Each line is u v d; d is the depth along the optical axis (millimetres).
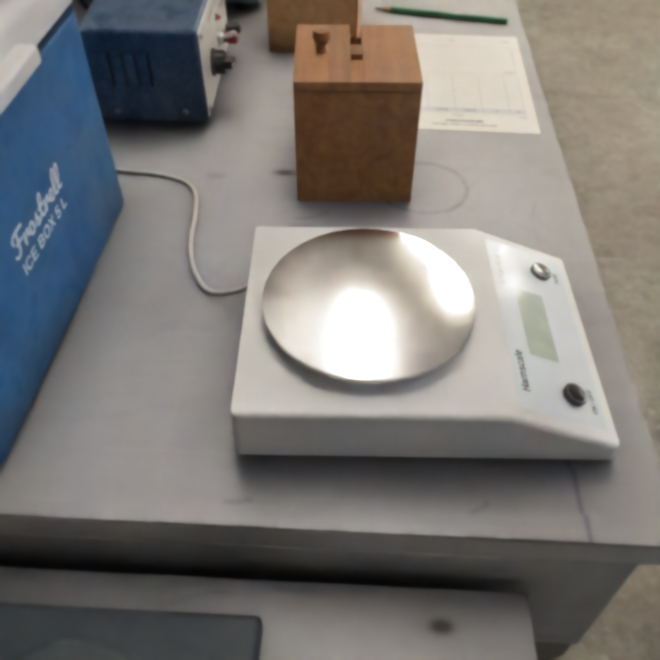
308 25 598
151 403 465
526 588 450
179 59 639
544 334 457
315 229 508
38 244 454
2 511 411
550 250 572
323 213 604
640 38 2553
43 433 448
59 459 435
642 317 1596
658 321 1587
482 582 446
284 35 789
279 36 790
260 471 430
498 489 423
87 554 445
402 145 573
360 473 430
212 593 429
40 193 452
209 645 391
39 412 460
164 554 439
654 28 2610
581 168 1994
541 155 665
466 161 658
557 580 439
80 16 866
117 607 423
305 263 465
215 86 713
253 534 413
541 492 422
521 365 428
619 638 1115
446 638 412
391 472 430
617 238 1785
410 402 403
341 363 407
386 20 864
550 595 456
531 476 429
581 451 418
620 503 417
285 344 416
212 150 668
